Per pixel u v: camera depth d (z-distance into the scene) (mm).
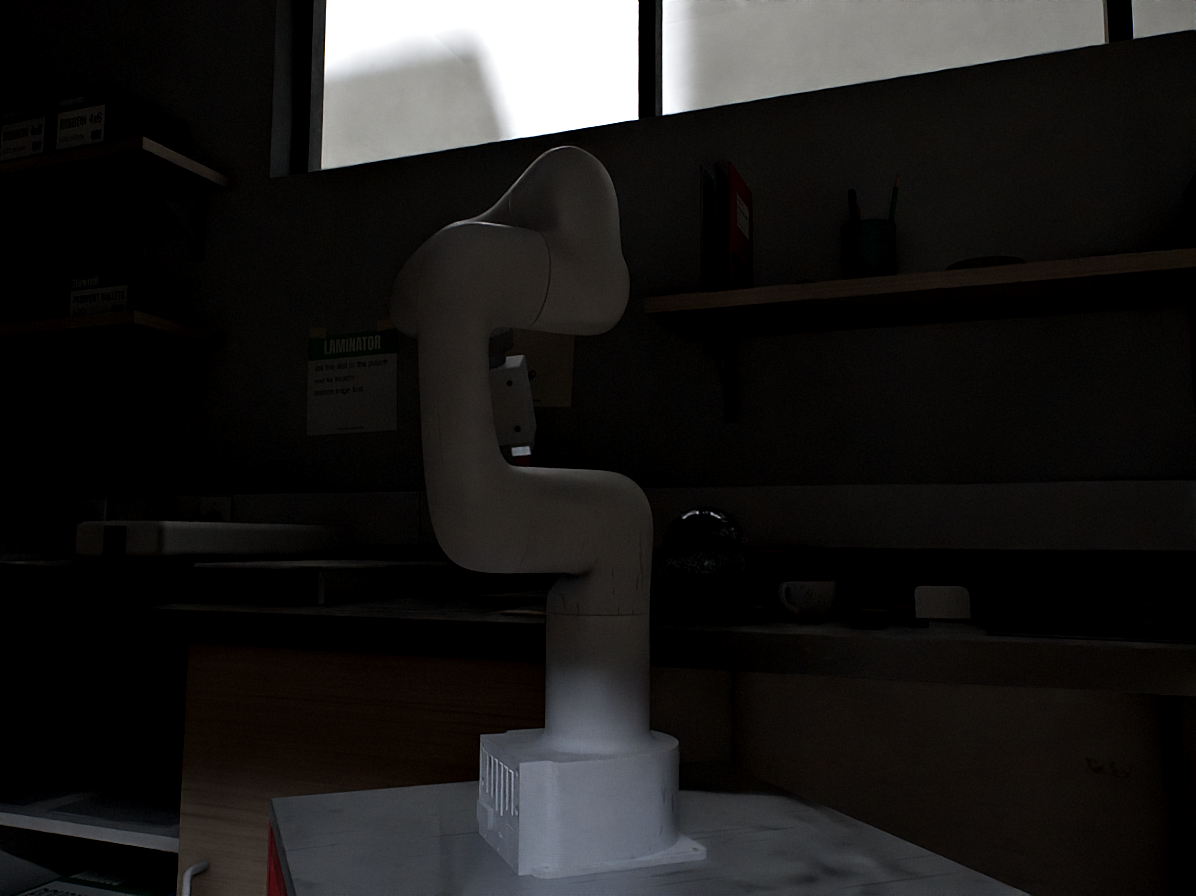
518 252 749
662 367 1697
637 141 1754
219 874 1218
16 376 2280
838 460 1573
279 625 1189
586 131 1793
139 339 1988
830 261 1607
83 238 2241
